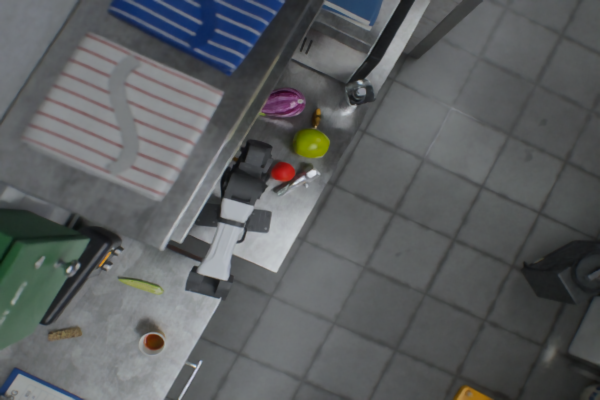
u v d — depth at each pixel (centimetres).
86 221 144.0
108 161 76.4
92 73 76.8
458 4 201.3
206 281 122.3
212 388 239.5
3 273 73.1
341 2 133.2
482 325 255.2
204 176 80.9
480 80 263.3
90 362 141.7
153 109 77.7
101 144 76.6
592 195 265.9
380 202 253.7
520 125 264.1
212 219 154.6
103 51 77.0
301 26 115.0
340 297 248.6
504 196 260.7
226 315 242.3
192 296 145.7
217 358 240.6
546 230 262.0
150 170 76.6
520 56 266.5
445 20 215.5
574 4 271.6
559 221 263.0
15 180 77.8
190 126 77.7
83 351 141.7
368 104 163.1
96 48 76.8
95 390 141.4
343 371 246.5
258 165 121.6
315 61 153.9
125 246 144.7
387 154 255.6
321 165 160.2
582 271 230.9
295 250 247.7
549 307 259.5
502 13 267.0
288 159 159.2
